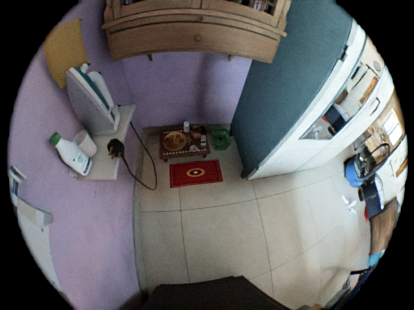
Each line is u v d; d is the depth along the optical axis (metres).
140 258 0.589
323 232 0.783
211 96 0.876
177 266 0.627
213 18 0.236
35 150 0.107
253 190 0.961
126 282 0.355
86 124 0.286
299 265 0.639
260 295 0.314
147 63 0.575
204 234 0.761
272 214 0.870
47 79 0.100
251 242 0.753
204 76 0.727
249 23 0.247
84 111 0.246
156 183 0.873
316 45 0.213
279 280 0.585
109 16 0.144
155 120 0.989
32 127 0.089
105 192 0.434
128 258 0.471
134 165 0.809
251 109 0.751
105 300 0.160
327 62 0.206
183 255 0.672
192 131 0.965
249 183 0.989
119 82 0.543
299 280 0.560
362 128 0.452
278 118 0.517
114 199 0.500
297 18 0.214
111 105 0.377
